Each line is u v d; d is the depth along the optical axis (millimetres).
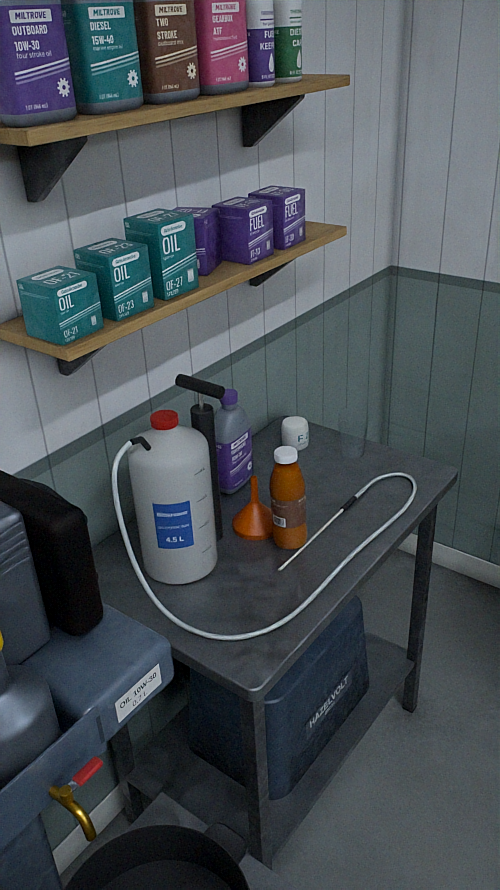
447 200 2066
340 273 2030
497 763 1952
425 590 1876
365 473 1720
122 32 1030
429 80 1957
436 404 2373
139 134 1324
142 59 1107
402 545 2714
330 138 1811
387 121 2007
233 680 1206
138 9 1073
